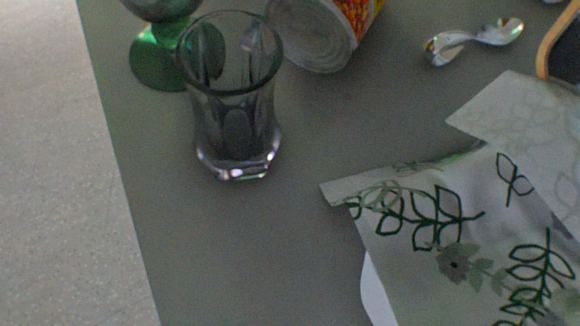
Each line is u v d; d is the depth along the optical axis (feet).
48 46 5.502
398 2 1.712
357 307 1.243
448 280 1.108
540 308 1.067
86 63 5.403
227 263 1.286
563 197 1.163
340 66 1.508
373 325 1.224
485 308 1.074
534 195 1.195
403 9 1.698
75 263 4.405
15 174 4.784
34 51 5.467
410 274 1.093
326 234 1.328
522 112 1.270
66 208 4.638
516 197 1.186
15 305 4.224
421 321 1.029
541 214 1.188
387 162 1.429
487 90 1.353
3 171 4.795
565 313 1.050
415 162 1.422
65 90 5.238
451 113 1.510
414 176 1.186
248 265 1.285
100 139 4.979
